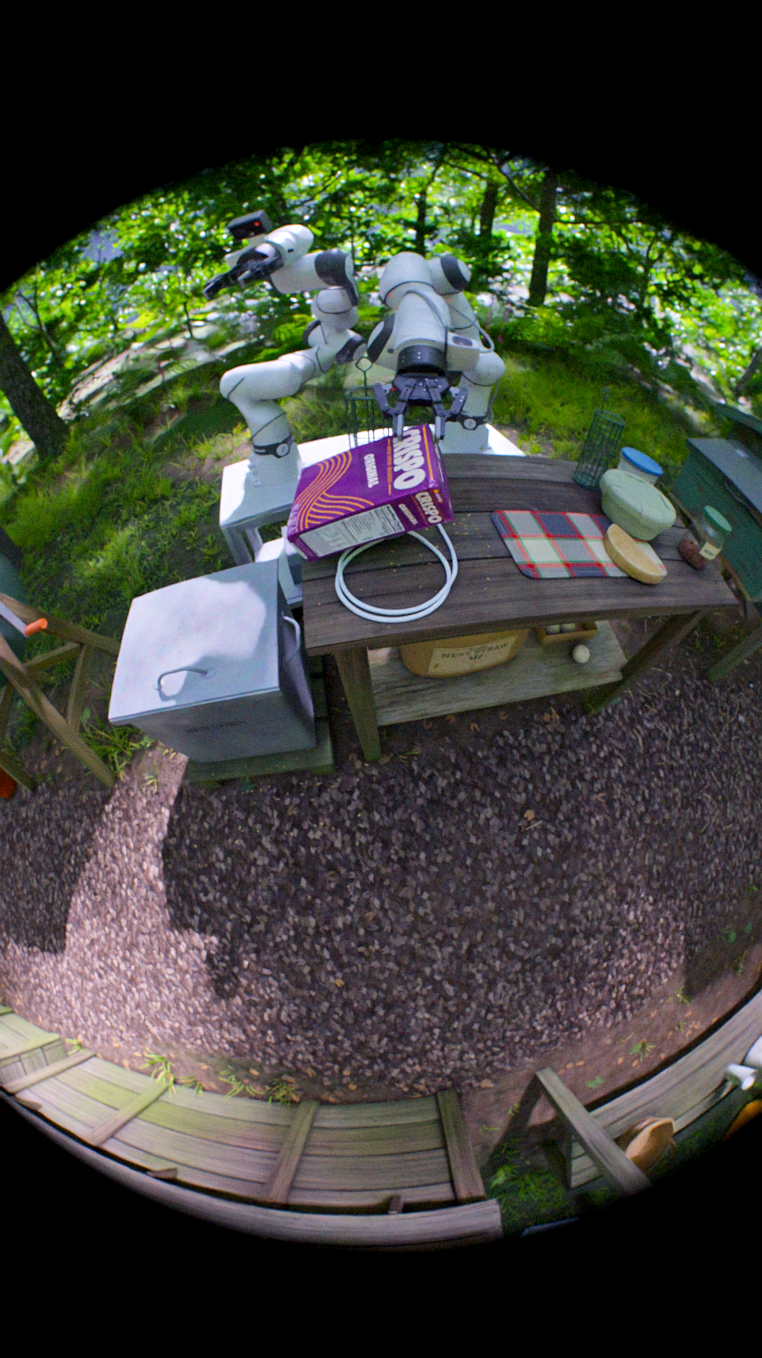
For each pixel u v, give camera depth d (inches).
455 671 35.48
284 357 24.00
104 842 38.79
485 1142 18.72
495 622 18.45
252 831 40.87
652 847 37.88
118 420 110.03
